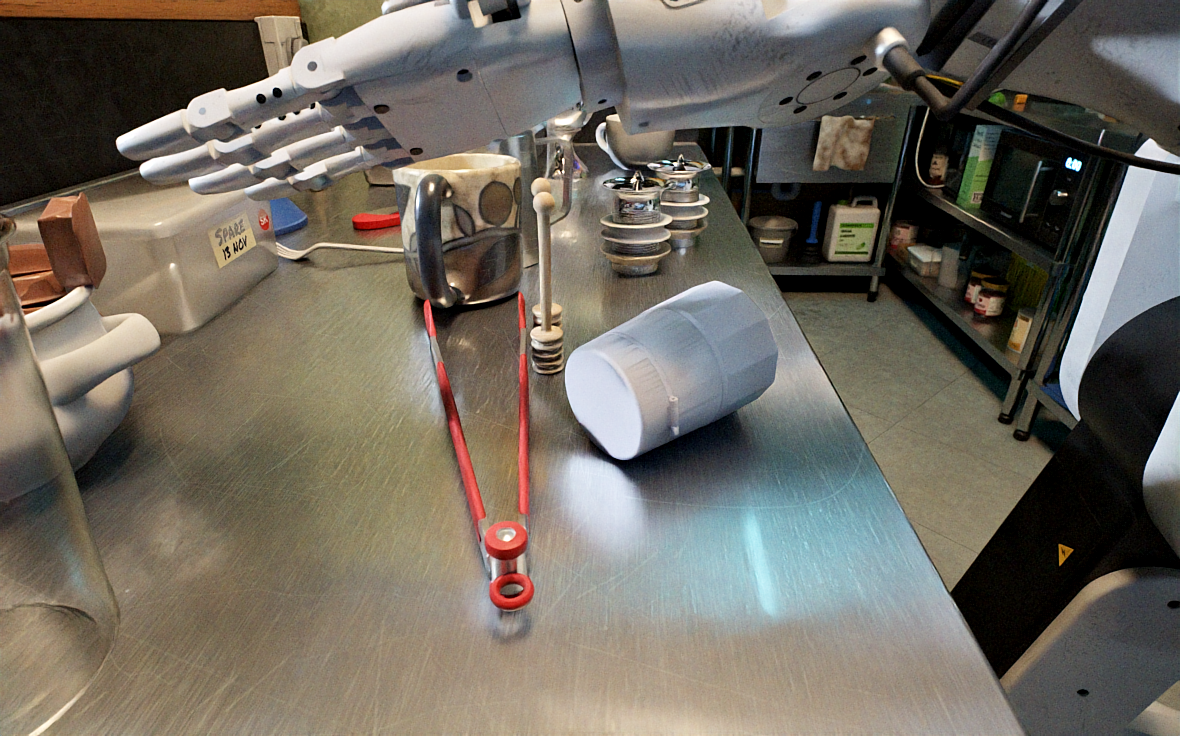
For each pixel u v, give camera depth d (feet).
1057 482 1.649
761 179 8.620
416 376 1.343
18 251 1.017
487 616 0.789
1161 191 1.391
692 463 1.055
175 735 0.663
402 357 1.423
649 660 0.729
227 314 1.665
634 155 3.115
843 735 0.648
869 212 8.901
